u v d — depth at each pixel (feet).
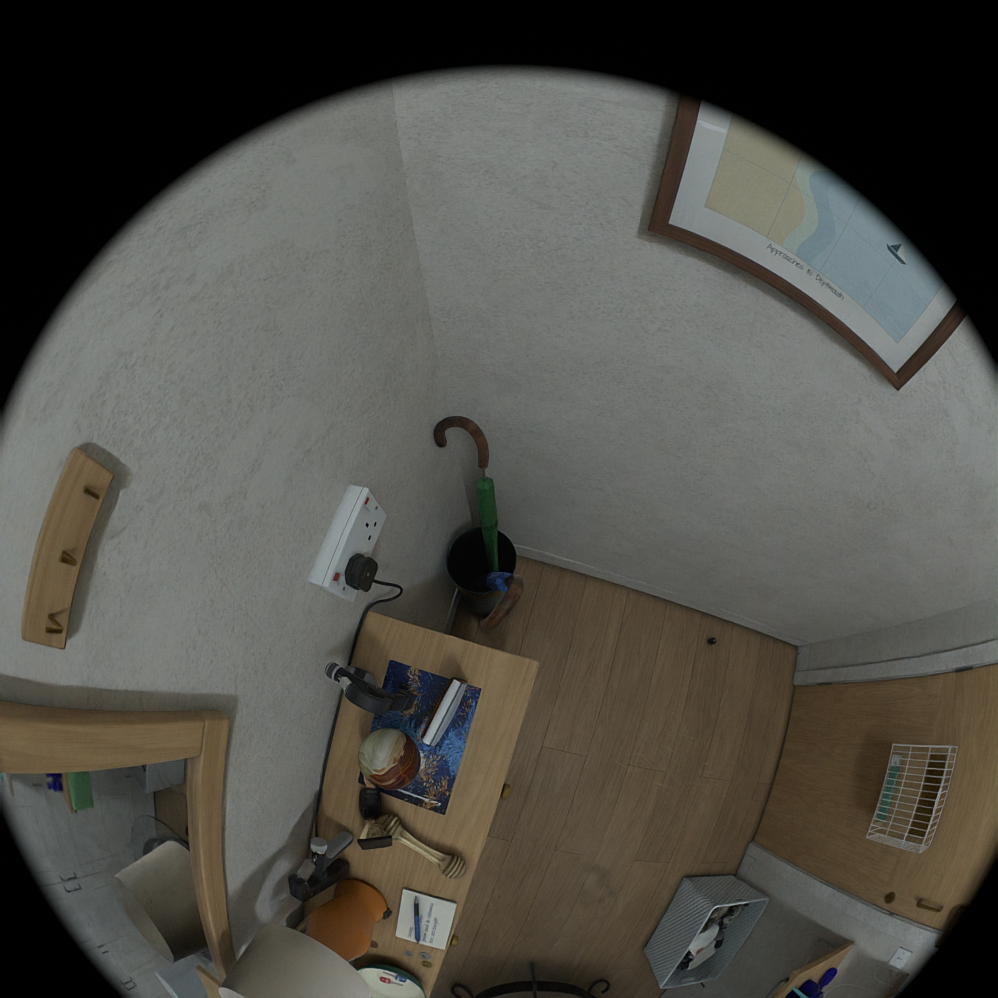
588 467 2.481
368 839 1.387
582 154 0.346
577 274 0.991
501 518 3.839
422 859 1.654
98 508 0.298
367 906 1.416
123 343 0.179
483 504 2.633
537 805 4.120
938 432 0.510
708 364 1.225
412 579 2.670
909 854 0.952
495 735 1.811
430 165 0.441
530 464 2.670
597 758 4.245
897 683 2.209
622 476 2.448
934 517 0.957
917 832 1.005
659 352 1.287
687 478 2.177
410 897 1.570
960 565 0.966
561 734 4.310
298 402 0.882
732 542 2.716
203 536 0.700
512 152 0.378
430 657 1.890
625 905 3.755
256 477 0.842
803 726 3.871
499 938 3.643
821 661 3.868
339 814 1.696
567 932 3.664
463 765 1.777
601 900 3.790
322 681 1.639
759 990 1.543
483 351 1.614
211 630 0.813
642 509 2.792
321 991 0.583
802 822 3.040
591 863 3.932
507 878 3.889
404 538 2.267
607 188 0.499
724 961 2.576
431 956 1.482
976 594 0.922
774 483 1.793
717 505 2.321
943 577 1.250
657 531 3.055
